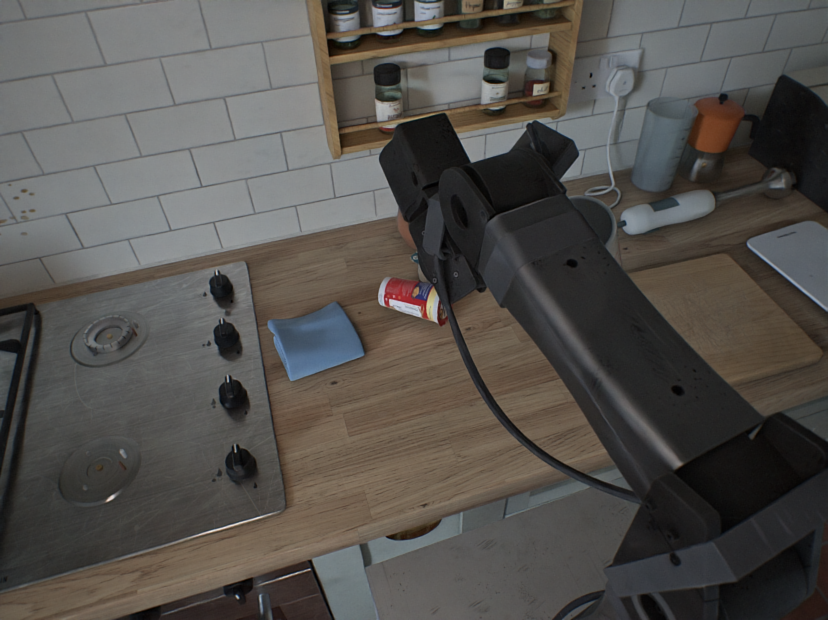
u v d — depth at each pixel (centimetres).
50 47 80.5
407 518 74.2
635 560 29.9
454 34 91.1
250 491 75.8
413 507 74.3
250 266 107.9
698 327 91.9
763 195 119.7
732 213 115.6
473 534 71.6
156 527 72.6
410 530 80.5
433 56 98.2
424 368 90.1
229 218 107.4
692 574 25.6
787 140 119.7
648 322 31.4
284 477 77.7
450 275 45.0
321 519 73.5
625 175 125.9
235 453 75.5
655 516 26.9
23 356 90.6
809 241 106.2
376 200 114.5
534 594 66.5
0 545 71.3
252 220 109.2
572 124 116.2
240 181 103.1
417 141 44.8
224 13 84.4
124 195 98.4
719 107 114.3
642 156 127.5
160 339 94.9
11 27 77.5
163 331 96.1
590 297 32.2
